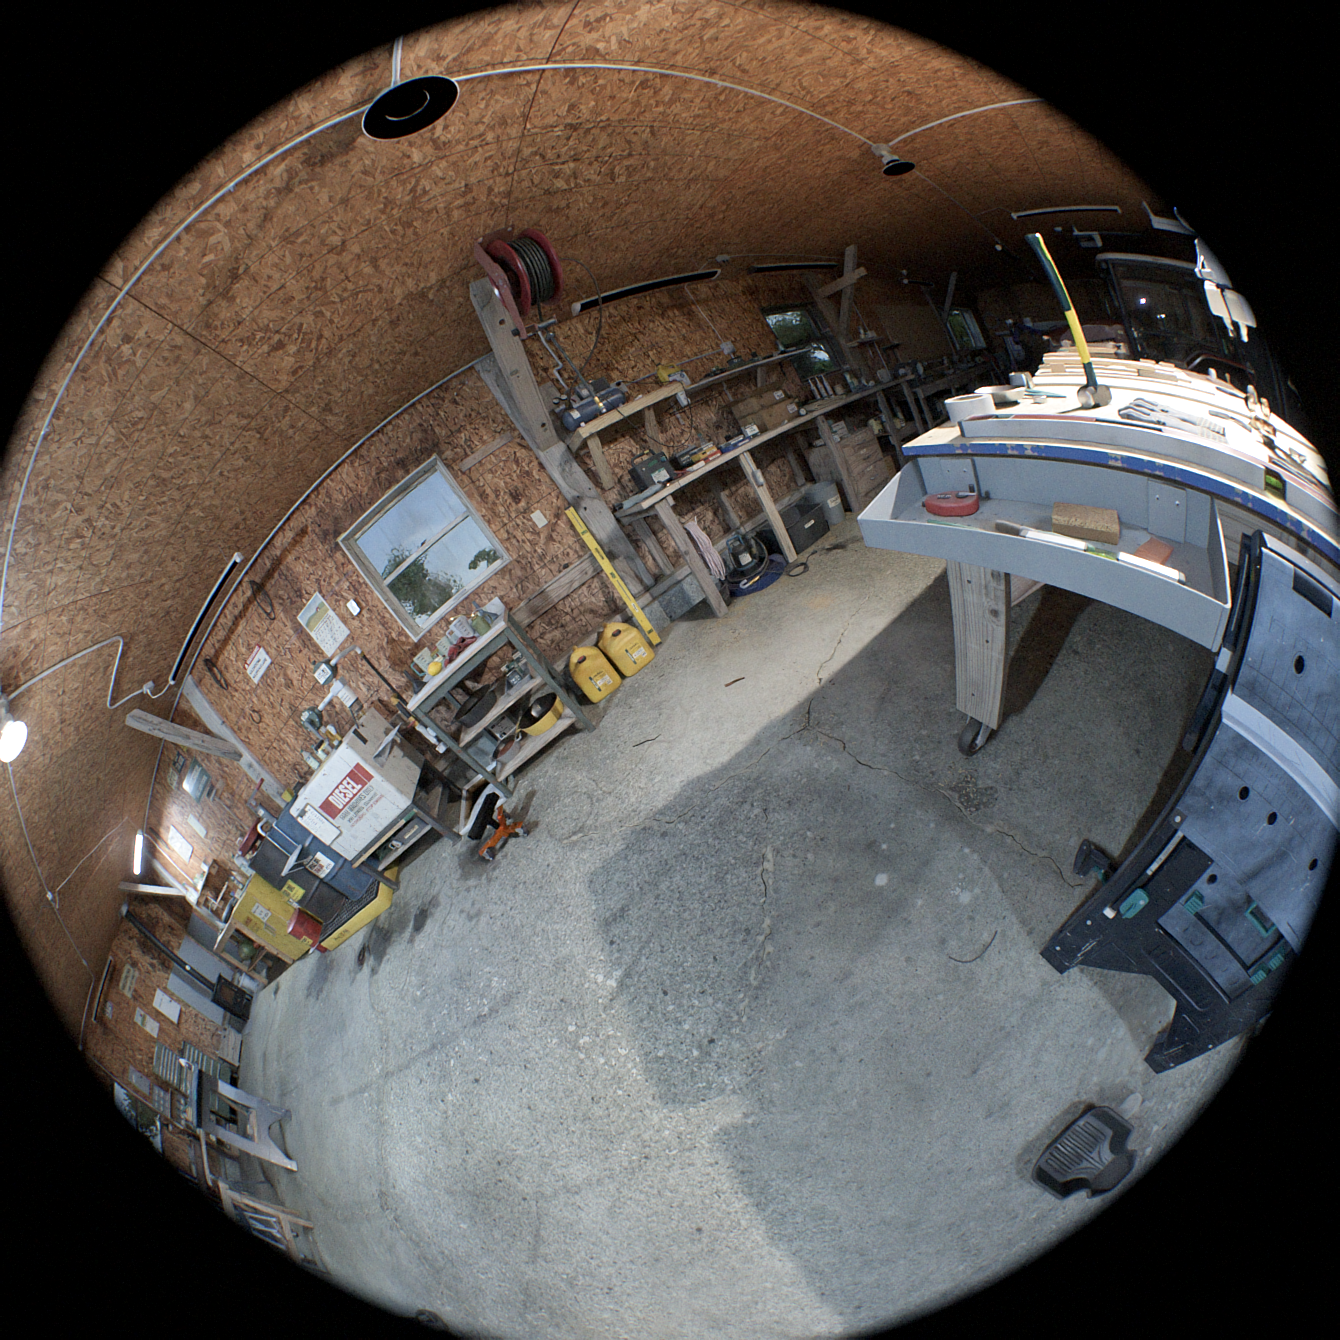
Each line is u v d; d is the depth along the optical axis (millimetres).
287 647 1816
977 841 711
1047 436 261
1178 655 394
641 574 2736
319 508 1655
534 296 910
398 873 2164
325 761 1798
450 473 2007
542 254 719
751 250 1552
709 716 1792
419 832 2031
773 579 2494
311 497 1595
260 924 1536
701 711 1855
